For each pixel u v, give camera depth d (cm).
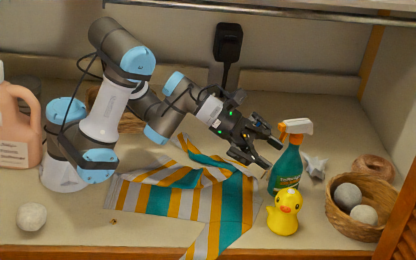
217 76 194.1
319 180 159.2
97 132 125.0
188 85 133.3
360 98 195.7
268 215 141.8
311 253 136.8
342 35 189.9
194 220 140.1
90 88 167.1
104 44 122.9
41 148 148.4
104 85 123.0
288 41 189.2
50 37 179.9
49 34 179.3
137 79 120.7
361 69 196.1
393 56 174.0
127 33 123.3
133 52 117.6
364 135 179.9
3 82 137.6
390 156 172.8
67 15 176.3
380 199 153.1
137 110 140.9
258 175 157.4
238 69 193.4
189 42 185.7
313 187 156.4
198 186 148.2
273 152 166.6
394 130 171.1
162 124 135.1
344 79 193.9
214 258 132.4
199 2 142.5
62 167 139.4
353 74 199.2
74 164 127.3
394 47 173.6
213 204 145.4
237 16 182.2
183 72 186.1
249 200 148.5
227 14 181.5
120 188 145.6
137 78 120.6
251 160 132.6
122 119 160.8
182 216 140.6
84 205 139.5
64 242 129.5
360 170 159.3
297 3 181.7
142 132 165.7
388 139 174.6
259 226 141.7
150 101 139.2
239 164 157.2
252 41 187.8
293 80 192.1
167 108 133.9
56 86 179.0
